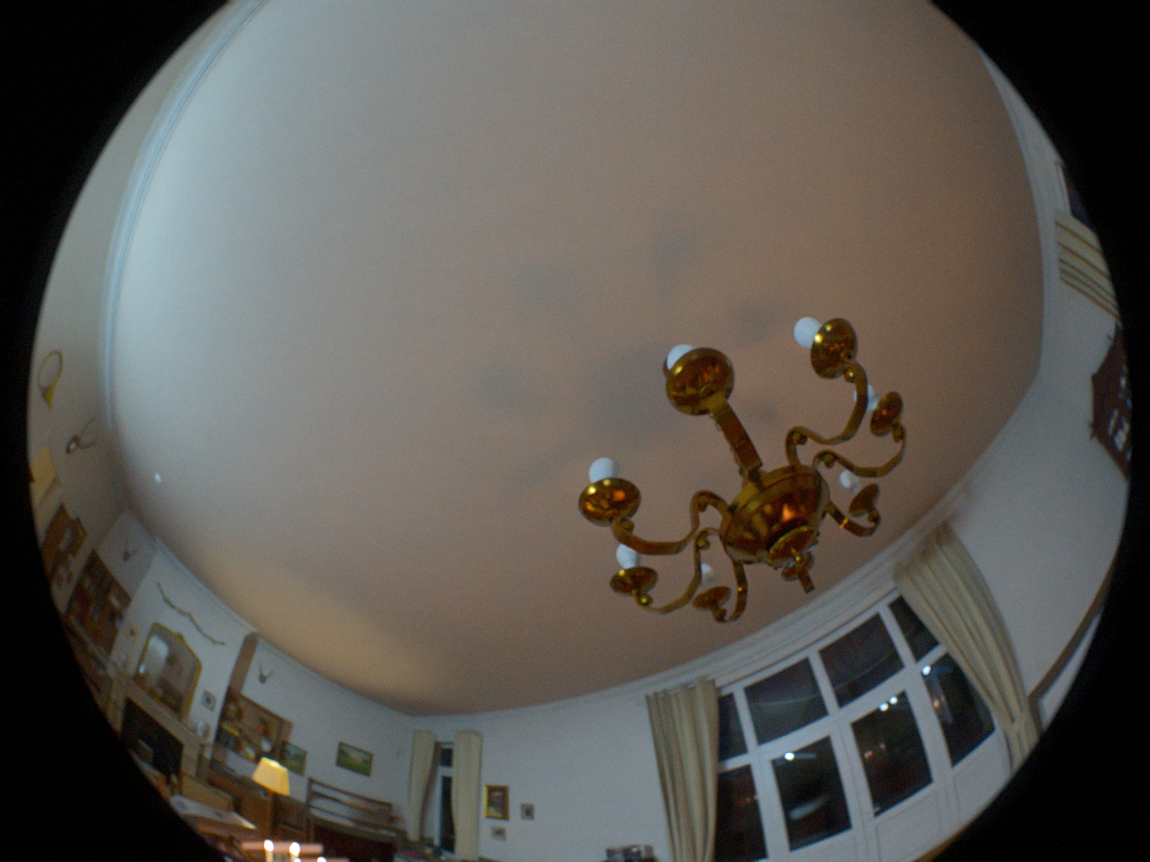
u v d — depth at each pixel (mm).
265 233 929
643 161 979
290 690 3135
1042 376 1389
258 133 649
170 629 1682
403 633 2504
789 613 2713
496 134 900
